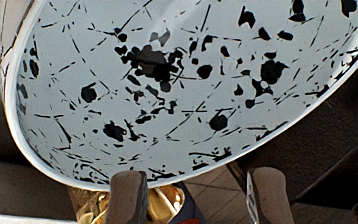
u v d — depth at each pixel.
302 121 0.718
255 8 0.537
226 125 0.532
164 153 0.510
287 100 0.529
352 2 0.493
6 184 0.587
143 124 0.515
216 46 0.545
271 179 0.224
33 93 0.431
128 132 0.504
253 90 0.538
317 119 0.708
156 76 0.534
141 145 0.505
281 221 0.206
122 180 0.227
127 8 0.516
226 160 0.519
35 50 0.445
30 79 0.432
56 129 0.445
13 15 0.311
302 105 0.523
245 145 0.524
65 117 0.462
